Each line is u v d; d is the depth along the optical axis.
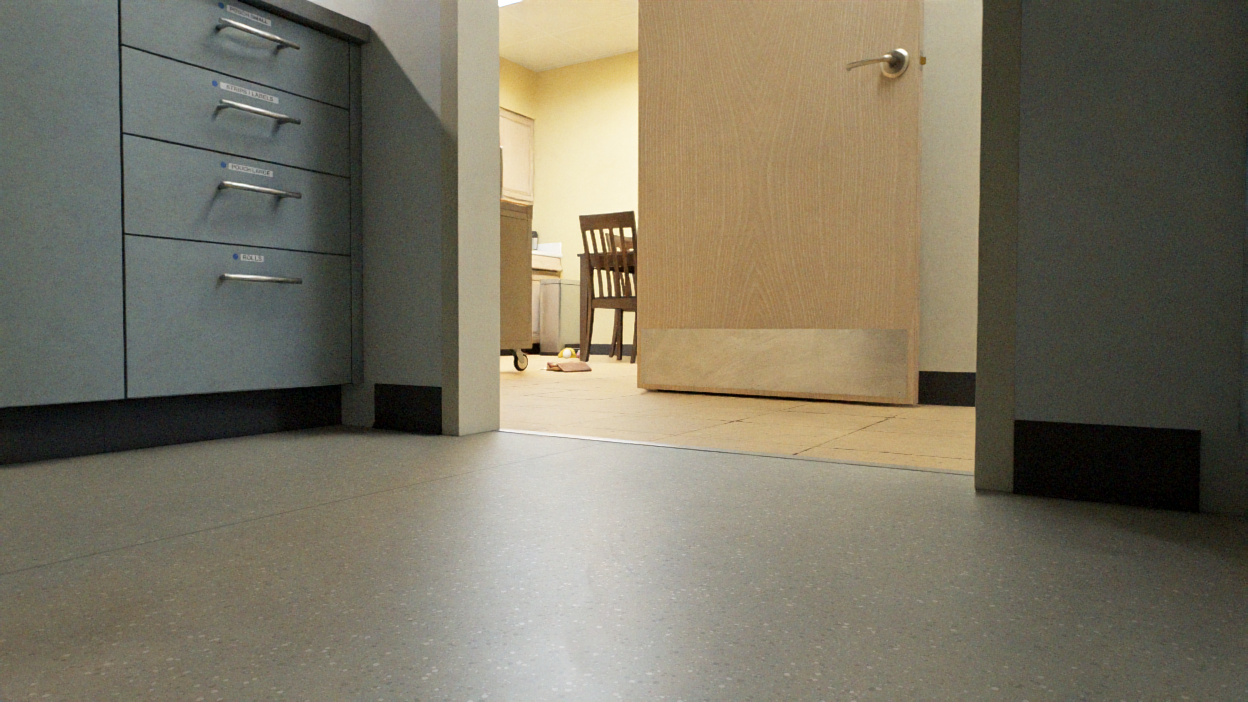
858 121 2.359
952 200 2.361
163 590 0.680
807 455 1.424
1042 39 1.070
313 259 1.700
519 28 6.230
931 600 0.661
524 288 4.176
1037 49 1.073
